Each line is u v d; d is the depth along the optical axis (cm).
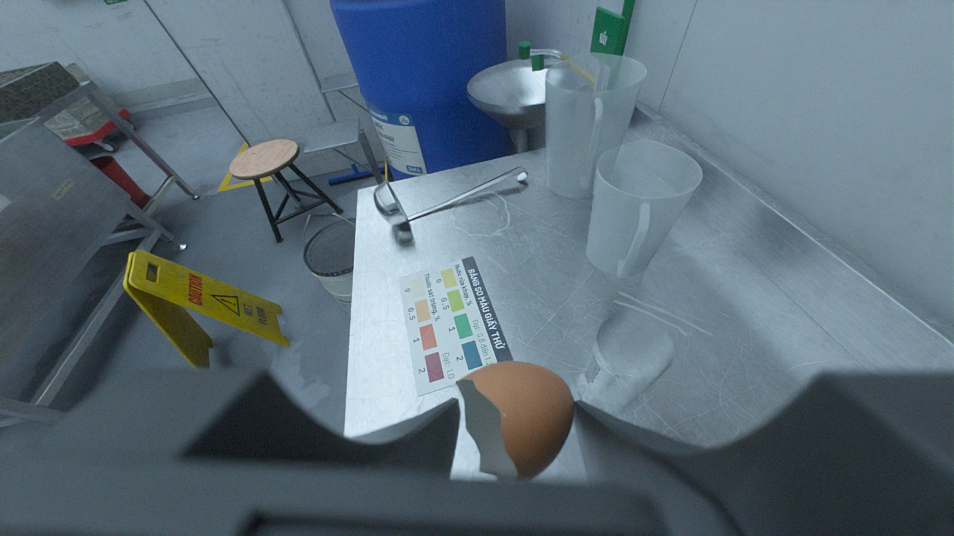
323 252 131.5
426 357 41.7
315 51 189.5
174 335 121.4
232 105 201.4
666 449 6.4
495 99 91.2
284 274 181.8
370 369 41.7
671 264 46.6
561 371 38.5
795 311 39.8
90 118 307.5
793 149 42.8
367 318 46.9
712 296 42.5
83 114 302.4
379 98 106.9
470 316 44.9
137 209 183.2
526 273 48.8
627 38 69.6
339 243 133.9
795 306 40.3
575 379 37.7
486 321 44.1
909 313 30.3
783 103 42.7
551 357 39.8
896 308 31.1
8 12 286.0
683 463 5.3
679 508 5.4
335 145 124.0
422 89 99.7
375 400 39.0
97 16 299.1
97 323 150.4
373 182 232.0
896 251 35.2
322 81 201.8
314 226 207.0
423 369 40.7
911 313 30.2
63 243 143.0
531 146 153.6
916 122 31.5
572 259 49.4
